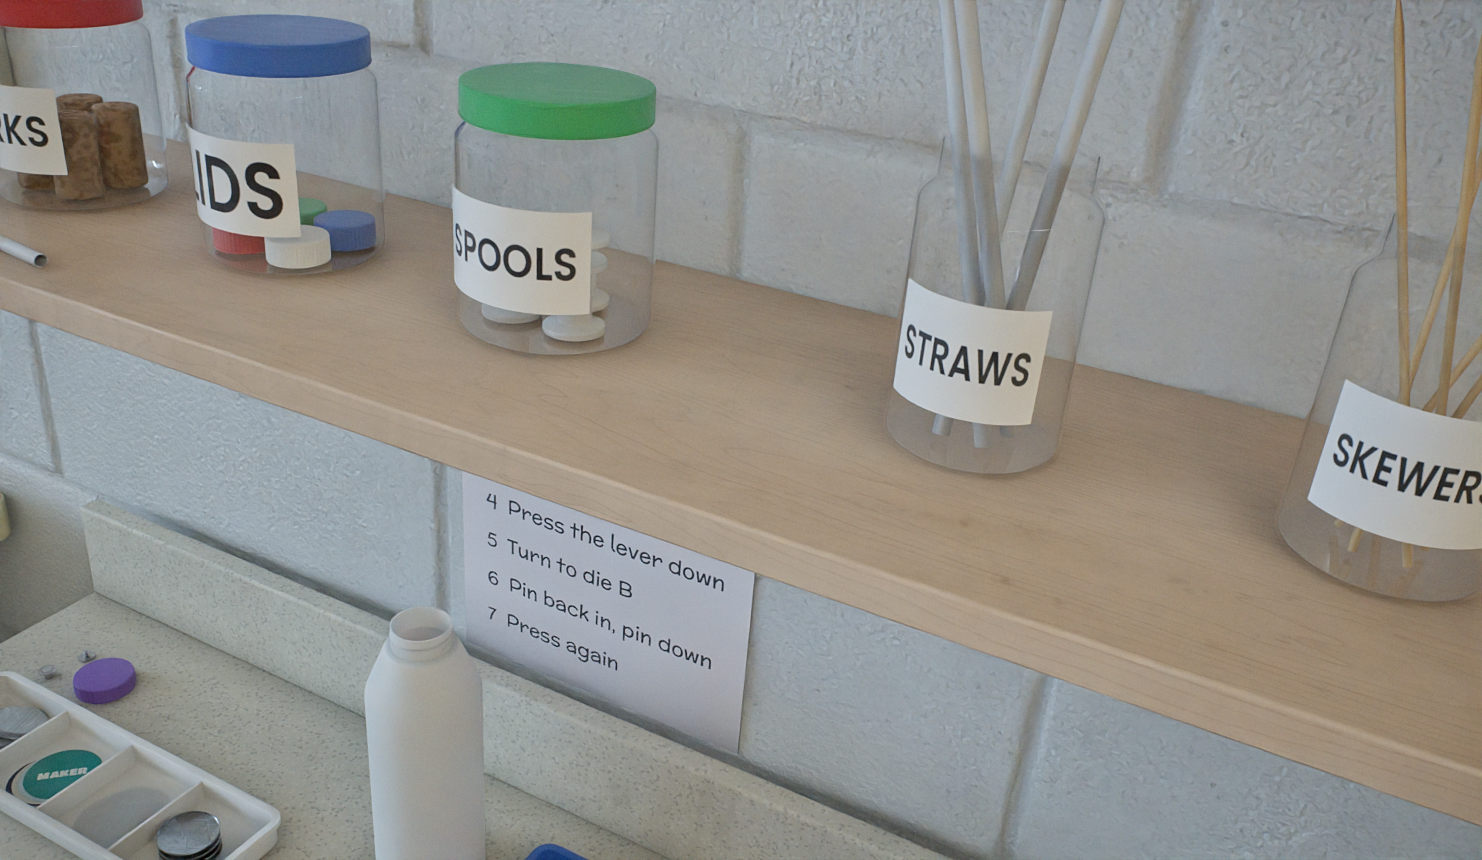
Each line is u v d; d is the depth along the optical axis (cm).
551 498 47.2
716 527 43.9
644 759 77.2
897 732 71.9
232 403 89.6
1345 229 51.6
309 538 91.1
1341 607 41.2
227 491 93.7
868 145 60.1
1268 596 41.5
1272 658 38.4
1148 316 56.4
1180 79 52.5
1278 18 49.7
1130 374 57.8
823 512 44.5
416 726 68.7
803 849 73.5
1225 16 50.5
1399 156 39.8
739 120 62.9
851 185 60.9
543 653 83.4
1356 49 48.8
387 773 70.7
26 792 80.4
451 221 70.7
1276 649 38.9
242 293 59.1
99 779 81.1
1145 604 40.6
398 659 68.8
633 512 45.5
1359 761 35.8
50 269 60.2
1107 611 40.1
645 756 77.0
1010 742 68.4
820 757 75.4
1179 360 56.5
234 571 90.8
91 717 84.5
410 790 70.8
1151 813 65.9
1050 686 66.3
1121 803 66.5
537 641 83.2
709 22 61.3
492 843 79.8
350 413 50.7
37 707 87.3
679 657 77.6
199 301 57.9
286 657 91.2
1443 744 35.3
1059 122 55.1
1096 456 49.9
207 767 84.1
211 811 80.2
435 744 69.6
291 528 91.6
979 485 47.1
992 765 69.6
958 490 46.6
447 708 69.2
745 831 75.3
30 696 87.2
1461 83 47.6
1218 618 40.2
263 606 90.3
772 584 72.3
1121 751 65.3
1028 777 69.2
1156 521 45.5
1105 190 55.7
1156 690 38.1
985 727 68.9
